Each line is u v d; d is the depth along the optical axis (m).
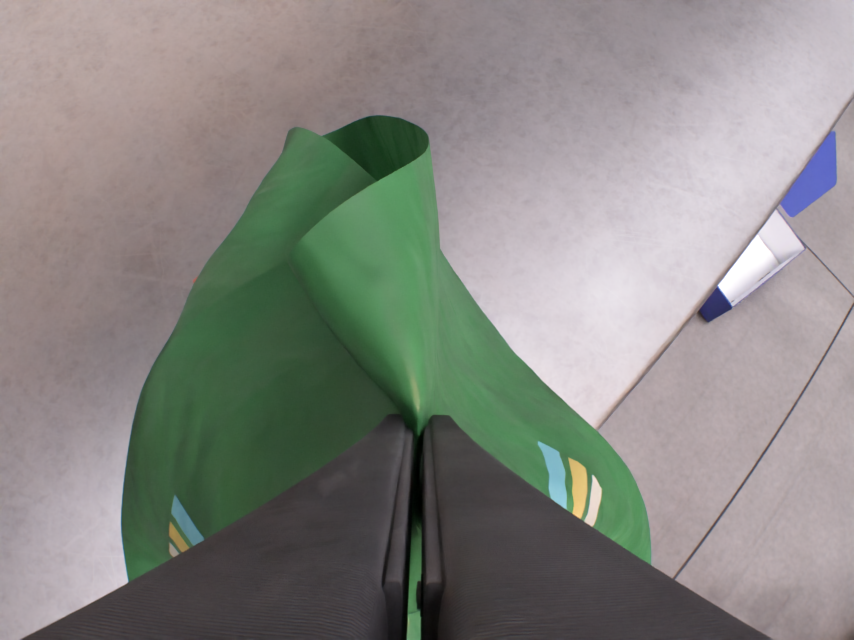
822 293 1.380
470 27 0.336
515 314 0.278
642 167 0.317
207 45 0.310
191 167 0.283
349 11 0.329
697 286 0.296
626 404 1.217
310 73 0.311
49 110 0.285
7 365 0.240
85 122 0.285
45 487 0.225
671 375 1.251
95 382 0.243
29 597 0.209
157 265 0.265
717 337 1.297
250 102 0.300
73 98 0.289
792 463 1.216
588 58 0.340
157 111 0.292
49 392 0.239
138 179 0.278
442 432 0.085
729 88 0.349
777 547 1.147
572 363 0.274
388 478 0.061
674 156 0.323
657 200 0.311
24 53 0.296
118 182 0.276
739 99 0.347
